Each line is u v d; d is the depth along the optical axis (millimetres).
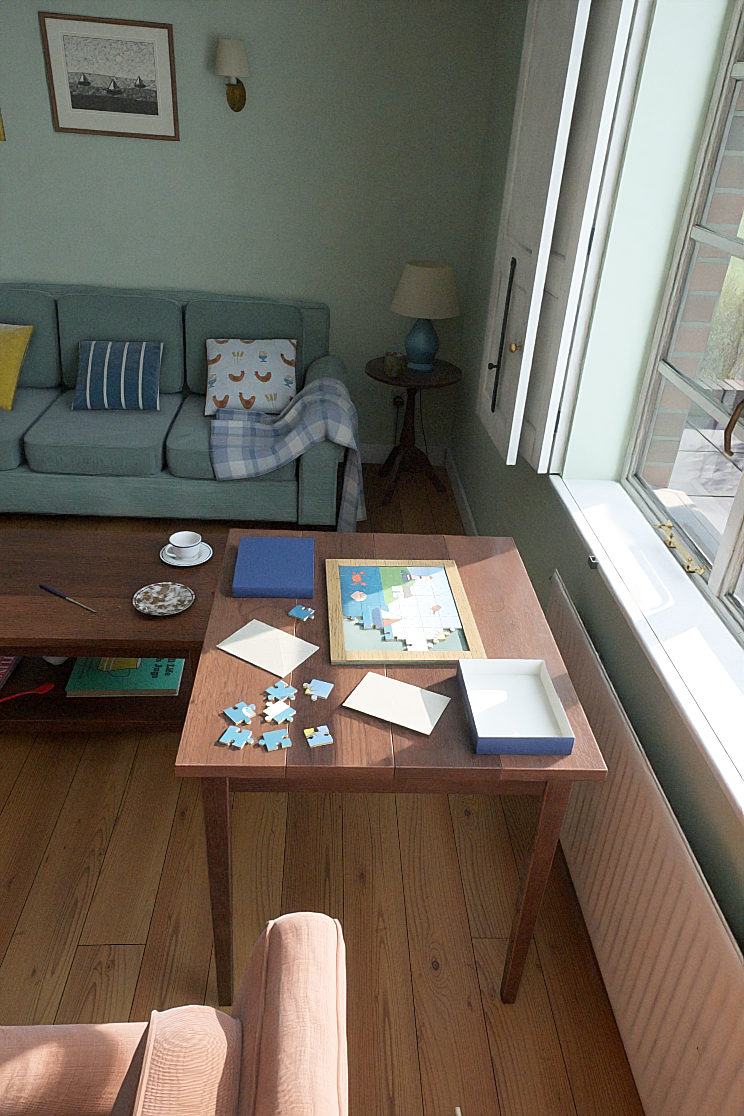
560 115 1853
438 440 4163
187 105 3382
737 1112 1139
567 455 2189
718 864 1328
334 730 1369
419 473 4119
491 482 3141
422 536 1994
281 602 1701
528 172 2113
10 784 2173
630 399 2119
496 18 3284
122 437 3160
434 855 2047
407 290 3400
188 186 3529
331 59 3324
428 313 3388
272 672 1492
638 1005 1473
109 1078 998
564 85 1830
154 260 3672
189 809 2130
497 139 3237
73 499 3218
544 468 2227
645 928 1440
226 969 1624
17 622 2060
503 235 2318
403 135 3469
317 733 1355
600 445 2179
